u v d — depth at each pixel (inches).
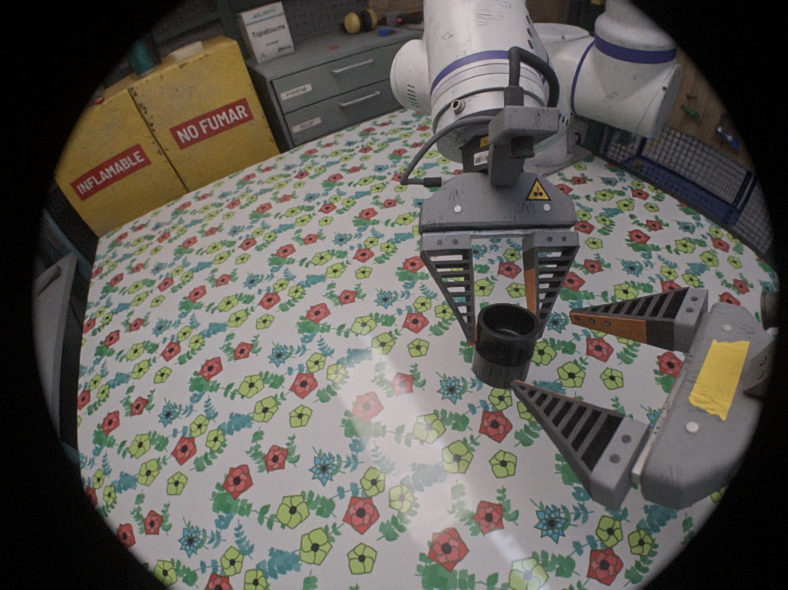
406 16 51.72
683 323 7.23
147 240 31.68
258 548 14.19
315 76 40.37
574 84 23.17
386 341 20.78
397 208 29.47
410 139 37.71
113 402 19.99
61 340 26.54
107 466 17.11
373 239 27.16
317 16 49.71
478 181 10.07
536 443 15.97
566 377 17.92
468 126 9.99
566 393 17.36
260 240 28.91
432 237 10.06
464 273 10.11
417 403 18.03
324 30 53.15
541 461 15.41
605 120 23.91
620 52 18.56
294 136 44.17
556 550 12.94
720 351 5.95
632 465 5.58
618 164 30.64
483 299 21.98
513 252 24.40
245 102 38.41
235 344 21.98
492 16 9.09
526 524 13.79
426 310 21.95
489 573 12.76
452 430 16.91
